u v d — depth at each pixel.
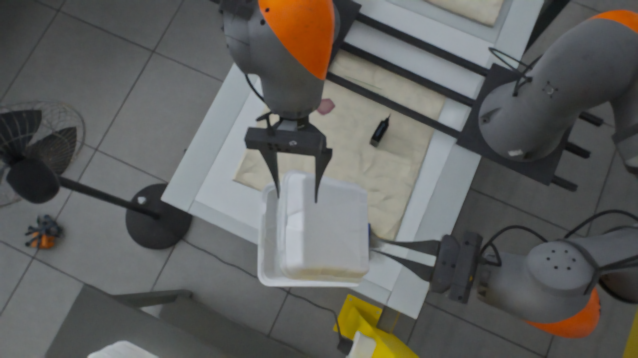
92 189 1.535
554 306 0.727
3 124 1.100
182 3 2.418
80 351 1.192
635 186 2.176
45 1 2.431
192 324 1.857
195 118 2.279
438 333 2.046
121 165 2.232
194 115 2.283
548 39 2.345
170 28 2.387
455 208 1.259
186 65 2.342
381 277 1.223
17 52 2.370
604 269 0.699
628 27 0.859
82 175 2.224
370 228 1.248
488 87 1.306
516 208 2.163
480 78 1.343
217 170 1.292
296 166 1.290
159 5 2.417
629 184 2.179
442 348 2.032
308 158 1.294
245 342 1.839
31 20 2.408
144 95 2.309
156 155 2.241
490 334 2.042
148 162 2.234
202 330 1.851
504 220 2.150
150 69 2.339
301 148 0.698
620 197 2.166
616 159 2.206
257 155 1.297
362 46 1.368
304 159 1.294
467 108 1.321
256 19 0.618
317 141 0.696
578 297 0.718
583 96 0.883
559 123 1.039
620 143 0.900
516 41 1.364
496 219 2.151
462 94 1.309
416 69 1.349
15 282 2.119
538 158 1.247
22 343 2.060
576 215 2.150
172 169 2.224
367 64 1.352
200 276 2.113
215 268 2.120
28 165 1.164
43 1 2.431
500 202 2.168
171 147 2.248
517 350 2.026
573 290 0.706
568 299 0.718
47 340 2.062
